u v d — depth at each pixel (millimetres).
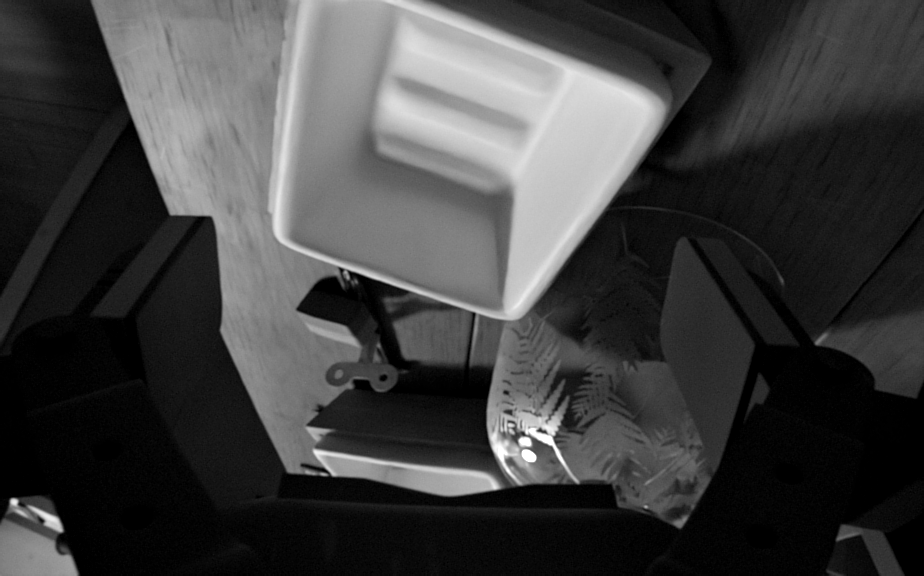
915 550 82
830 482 59
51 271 1427
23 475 81
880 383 317
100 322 89
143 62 253
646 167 243
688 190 247
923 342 283
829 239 248
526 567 58
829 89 196
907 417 84
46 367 76
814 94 199
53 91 1708
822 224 243
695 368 113
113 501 53
